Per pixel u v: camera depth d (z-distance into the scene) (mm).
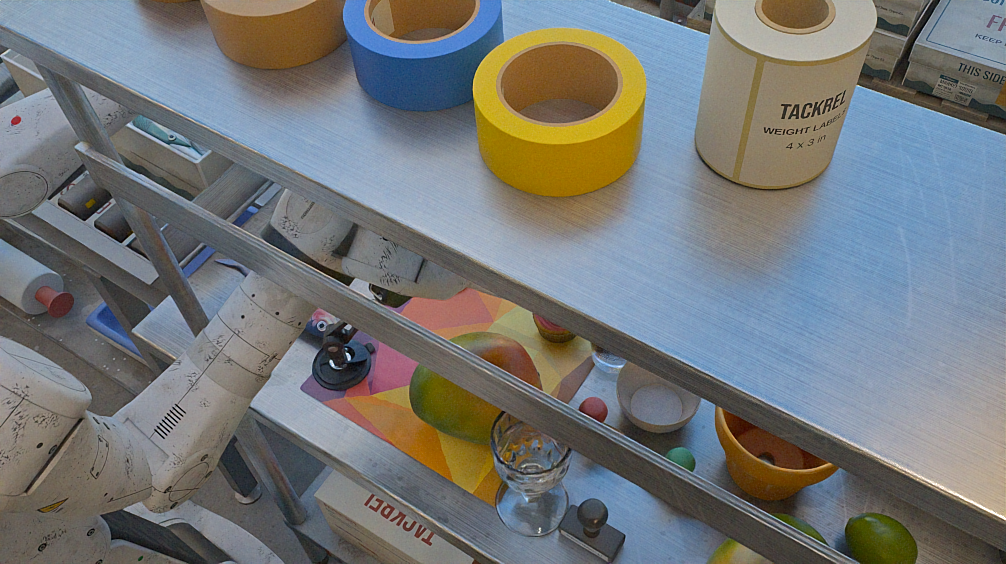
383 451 1094
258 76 689
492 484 1060
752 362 518
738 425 1056
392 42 629
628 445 655
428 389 1032
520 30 705
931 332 523
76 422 718
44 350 2285
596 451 687
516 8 722
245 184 1320
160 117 689
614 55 609
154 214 875
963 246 559
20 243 2185
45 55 729
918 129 620
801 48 517
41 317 2050
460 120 649
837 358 516
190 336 1210
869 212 579
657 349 527
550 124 573
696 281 553
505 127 573
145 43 719
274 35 668
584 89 644
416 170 622
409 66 624
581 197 599
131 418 917
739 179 594
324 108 664
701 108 594
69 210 1348
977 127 618
